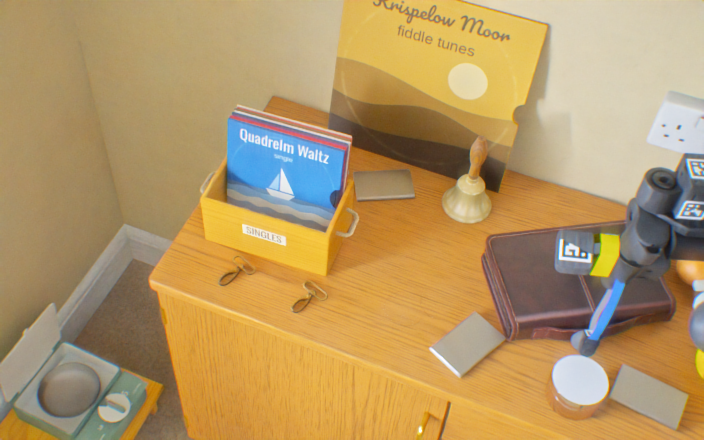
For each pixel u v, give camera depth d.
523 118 1.409
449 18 1.309
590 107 1.342
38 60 1.595
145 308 2.129
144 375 2.012
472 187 1.386
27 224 1.737
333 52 1.466
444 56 1.348
